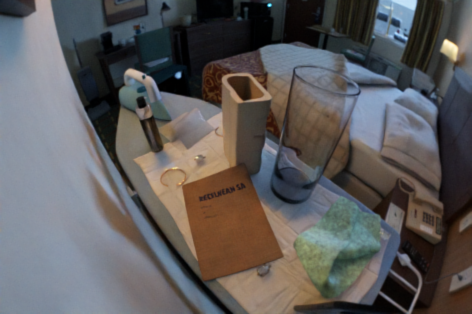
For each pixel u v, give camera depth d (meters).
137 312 0.101
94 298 0.068
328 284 0.253
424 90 1.559
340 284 0.265
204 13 2.449
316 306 0.173
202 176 0.447
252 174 0.450
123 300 0.098
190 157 0.487
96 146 0.564
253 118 0.334
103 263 0.113
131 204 0.664
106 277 0.101
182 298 0.282
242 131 0.347
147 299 0.140
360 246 0.299
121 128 0.575
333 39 3.339
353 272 0.284
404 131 0.850
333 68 1.677
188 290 0.423
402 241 0.542
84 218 0.134
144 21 2.105
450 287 0.276
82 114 0.557
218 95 1.629
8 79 0.063
